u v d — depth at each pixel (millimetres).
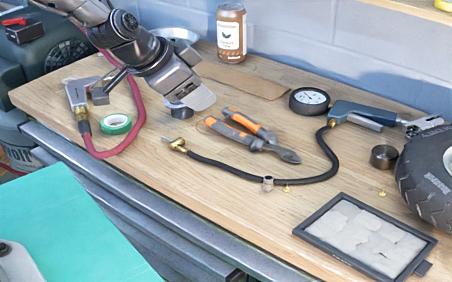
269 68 1045
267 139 803
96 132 857
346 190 717
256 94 946
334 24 940
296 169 761
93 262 630
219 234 747
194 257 808
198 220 773
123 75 621
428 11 686
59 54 1171
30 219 698
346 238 625
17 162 1398
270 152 799
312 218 656
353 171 754
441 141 697
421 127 803
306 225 648
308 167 765
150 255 1012
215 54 1108
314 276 656
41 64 1153
